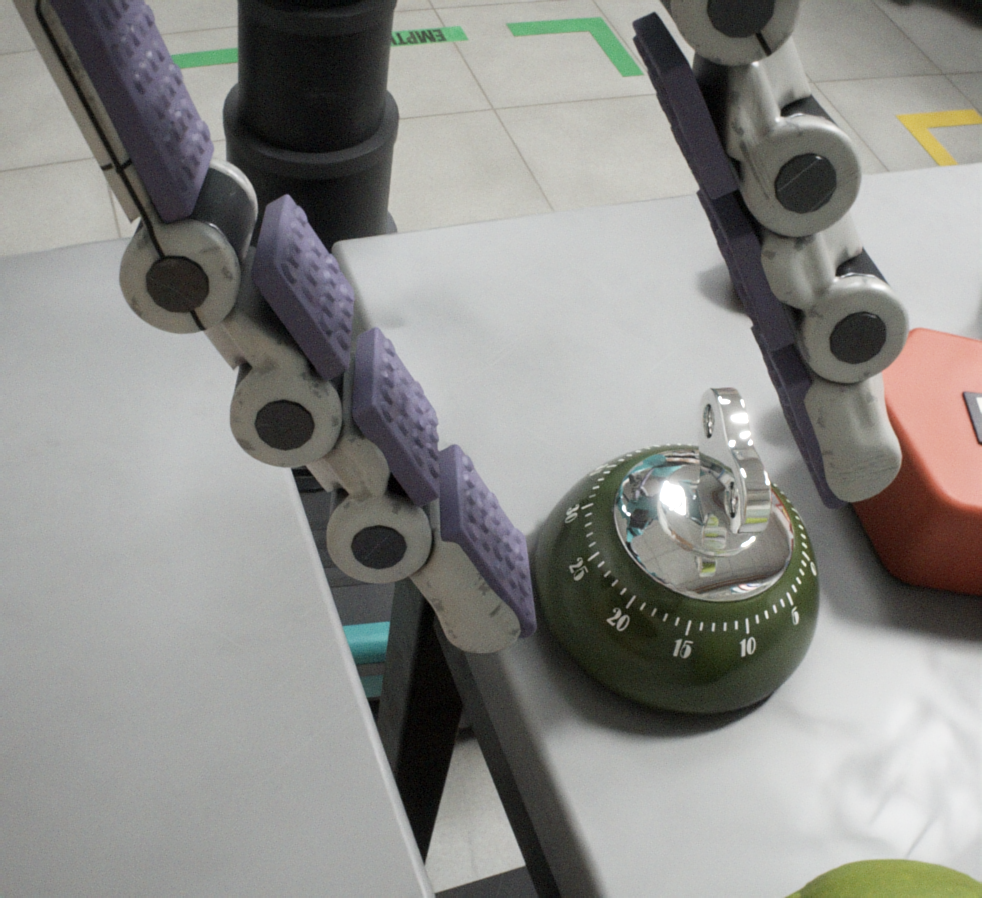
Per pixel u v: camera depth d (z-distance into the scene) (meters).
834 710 0.358
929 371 0.394
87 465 0.377
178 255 0.145
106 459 0.379
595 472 0.367
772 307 0.155
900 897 0.263
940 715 0.362
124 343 0.411
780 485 0.412
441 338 0.433
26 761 0.313
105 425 0.388
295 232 0.160
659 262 0.476
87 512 0.366
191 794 0.315
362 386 0.166
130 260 0.144
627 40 2.267
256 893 0.300
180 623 0.347
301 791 0.320
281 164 0.924
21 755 0.314
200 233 0.144
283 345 0.154
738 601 0.333
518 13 2.275
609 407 0.423
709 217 0.160
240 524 0.371
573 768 0.335
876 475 0.171
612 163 2.008
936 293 0.490
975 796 0.345
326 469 0.171
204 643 0.344
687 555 0.335
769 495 0.309
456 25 2.217
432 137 1.985
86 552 0.357
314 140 0.921
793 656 0.348
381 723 0.674
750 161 0.143
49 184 1.792
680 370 0.440
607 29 2.281
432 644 0.564
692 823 0.329
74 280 0.427
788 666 0.348
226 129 0.945
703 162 0.143
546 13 2.289
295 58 0.864
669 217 0.495
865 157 2.135
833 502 0.175
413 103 2.039
